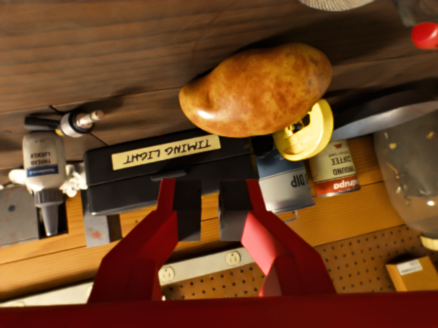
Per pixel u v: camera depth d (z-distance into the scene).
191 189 0.081
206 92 0.156
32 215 0.408
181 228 0.080
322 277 0.058
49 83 0.152
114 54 0.138
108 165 0.290
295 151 0.312
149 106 0.214
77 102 0.183
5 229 0.406
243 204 0.078
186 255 0.575
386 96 0.284
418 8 0.095
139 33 0.126
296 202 0.444
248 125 0.156
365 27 0.162
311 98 0.145
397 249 0.628
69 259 0.549
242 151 0.291
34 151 0.208
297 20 0.141
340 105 0.330
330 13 0.141
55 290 0.513
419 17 0.100
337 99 0.300
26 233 0.404
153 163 0.290
